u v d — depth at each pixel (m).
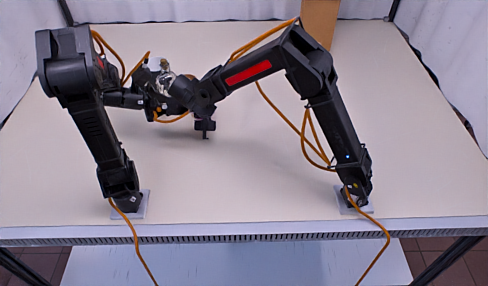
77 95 0.562
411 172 0.881
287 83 1.146
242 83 0.679
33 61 1.194
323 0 1.136
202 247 1.394
